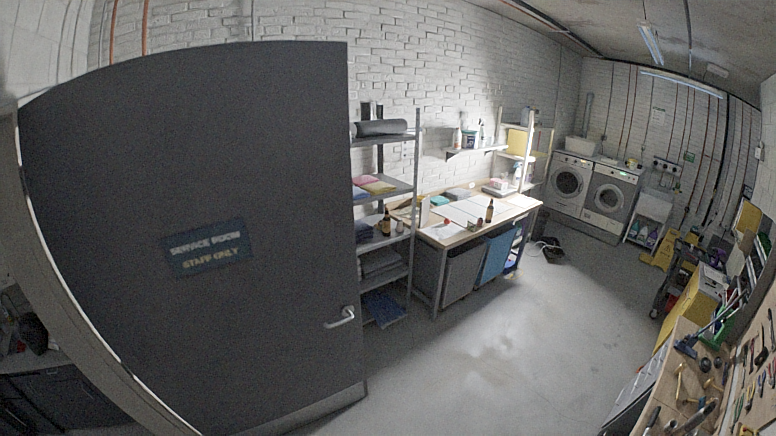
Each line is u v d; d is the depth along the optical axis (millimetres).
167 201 667
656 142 3064
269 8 1309
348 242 1098
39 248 442
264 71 680
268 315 1018
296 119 793
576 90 3815
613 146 3704
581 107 3949
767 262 484
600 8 1405
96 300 602
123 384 724
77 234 520
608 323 2170
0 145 228
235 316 934
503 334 2222
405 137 1726
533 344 2086
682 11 696
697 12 551
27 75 269
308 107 797
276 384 1198
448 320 2415
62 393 717
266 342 1063
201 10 1098
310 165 882
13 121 256
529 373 1827
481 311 2499
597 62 3401
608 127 3678
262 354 1075
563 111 3755
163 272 725
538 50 2851
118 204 582
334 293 1166
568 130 4084
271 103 731
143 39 711
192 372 903
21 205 364
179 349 839
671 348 910
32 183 374
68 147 434
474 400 1672
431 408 1640
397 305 2351
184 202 698
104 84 441
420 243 2340
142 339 737
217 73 612
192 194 704
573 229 3943
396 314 2239
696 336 794
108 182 545
